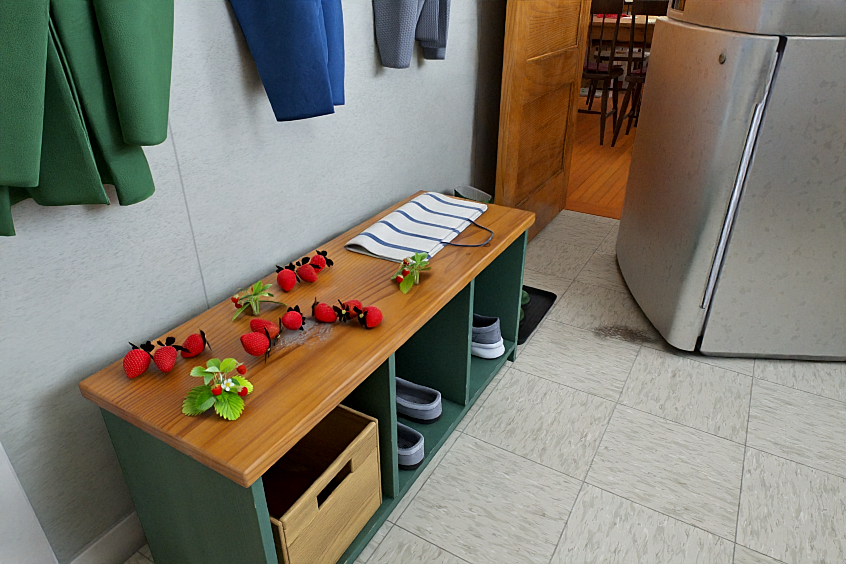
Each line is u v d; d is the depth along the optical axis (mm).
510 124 1860
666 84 1649
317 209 1339
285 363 874
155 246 980
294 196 1258
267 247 1222
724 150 1370
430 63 1624
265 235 1208
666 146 1638
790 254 1467
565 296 1980
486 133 2082
